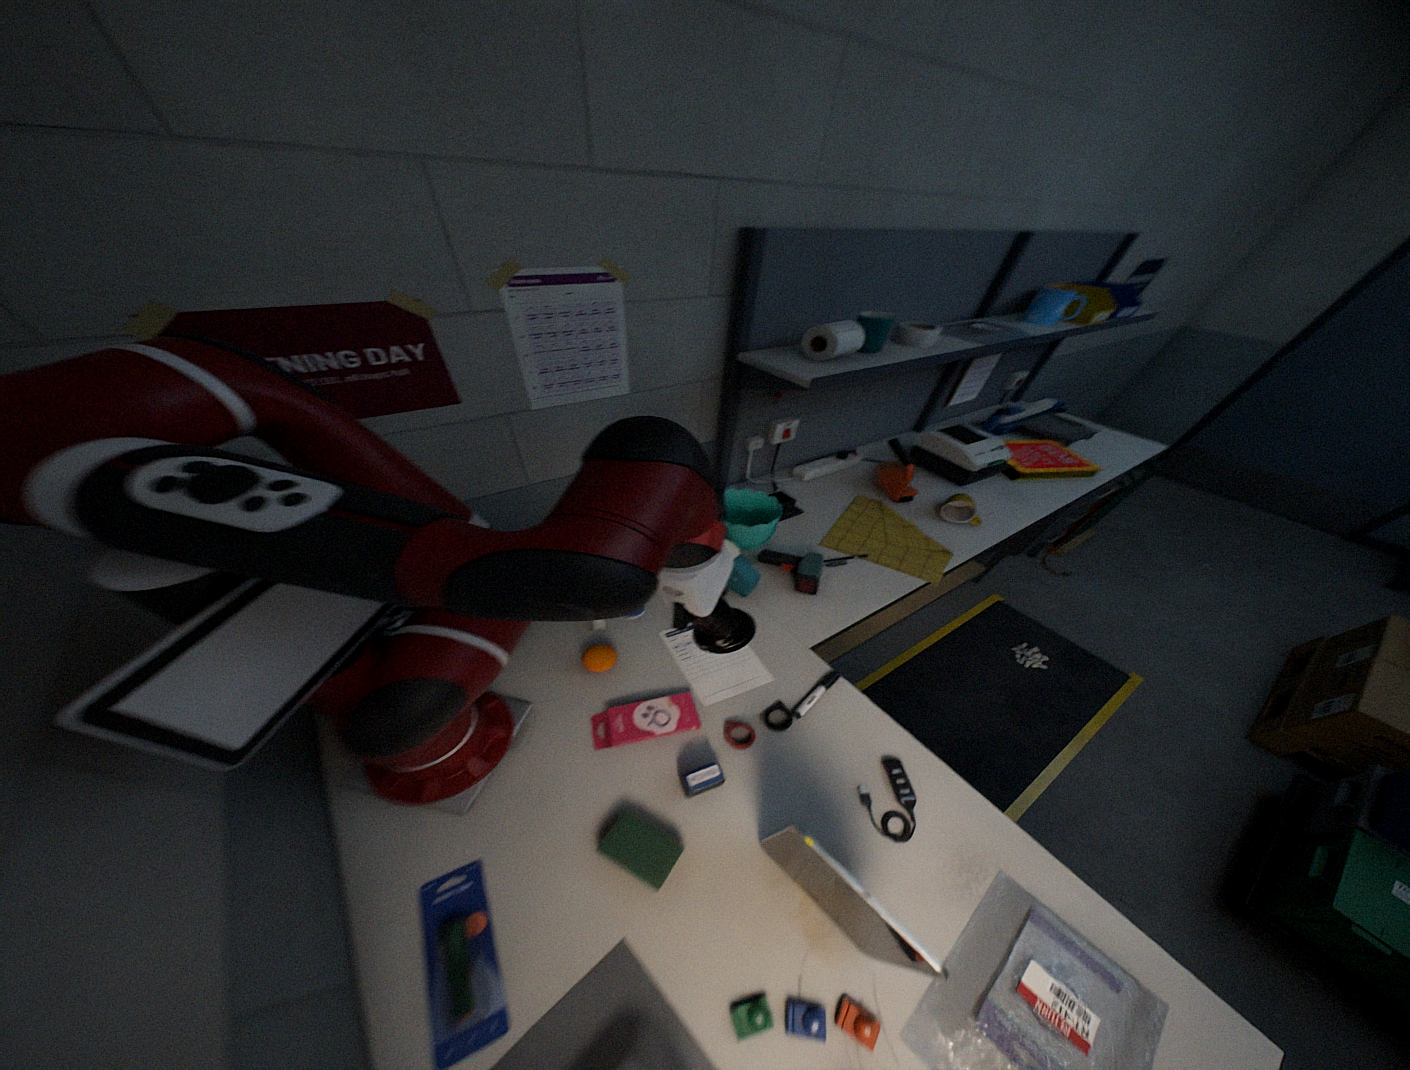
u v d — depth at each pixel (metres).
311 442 0.442
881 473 1.446
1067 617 2.127
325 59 0.482
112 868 0.355
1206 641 2.053
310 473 0.286
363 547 0.242
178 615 0.335
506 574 0.242
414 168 0.575
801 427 1.421
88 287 0.506
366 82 0.507
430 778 0.675
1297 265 2.471
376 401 0.741
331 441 0.447
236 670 0.365
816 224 0.944
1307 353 2.572
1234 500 3.085
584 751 0.754
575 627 0.959
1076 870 1.317
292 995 0.442
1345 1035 1.078
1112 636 2.047
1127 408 3.307
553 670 0.873
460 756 0.680
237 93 0.468
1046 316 1.401
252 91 0.472
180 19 0.424
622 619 0.983
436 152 0.575
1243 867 1.346
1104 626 2.094
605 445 0.314
